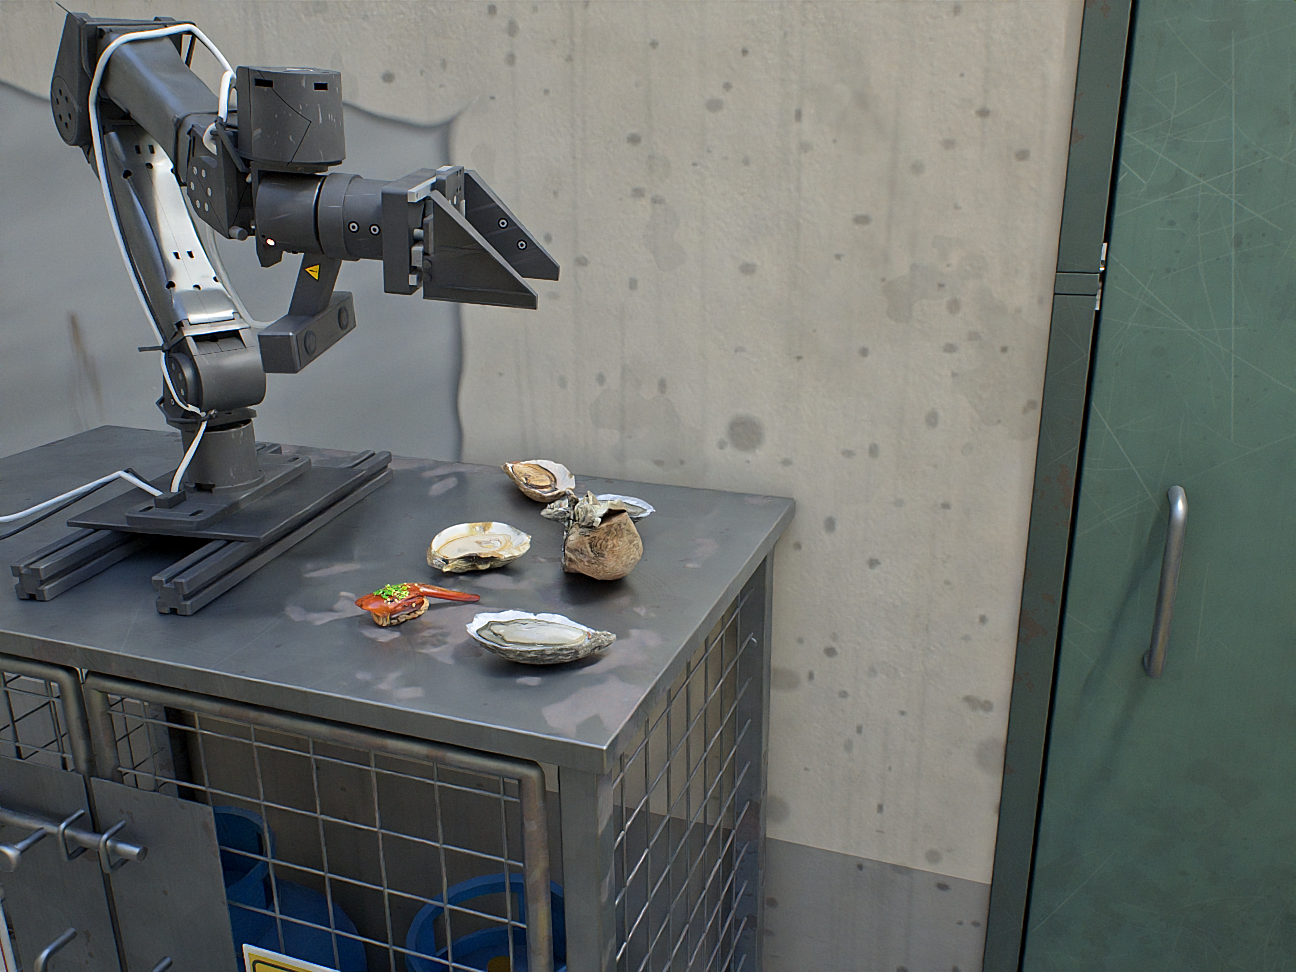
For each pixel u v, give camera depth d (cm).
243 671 76.8
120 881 88.6
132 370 135.7
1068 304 95.9
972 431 102.4
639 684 74.5
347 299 87.7
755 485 111.6
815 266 102.9
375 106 113.7
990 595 106.5
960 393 101.8
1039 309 97.2
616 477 116.9
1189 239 92.1
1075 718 107.9
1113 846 110.5
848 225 100.8
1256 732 102.2
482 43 107.7
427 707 71.8
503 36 106.8
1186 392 95.6
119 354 135.7
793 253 103.3
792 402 107.6
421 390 122.0
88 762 87.0
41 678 85.6
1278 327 91.7
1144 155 91.4
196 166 82.4
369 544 99.4
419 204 77.0
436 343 119.5
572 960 77.2
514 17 105.8
